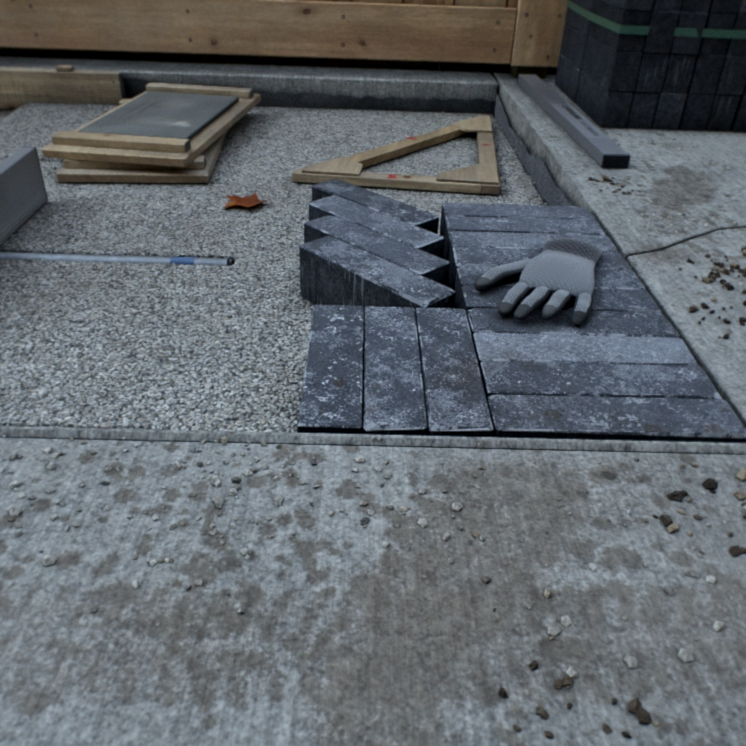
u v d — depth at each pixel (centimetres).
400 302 90.0
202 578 50.7
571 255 96.8
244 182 148.0
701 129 161.5
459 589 50.6
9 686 43.4
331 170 147.4
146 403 82.3
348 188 121.7
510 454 63.4
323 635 47.1
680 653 46.3
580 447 65.1
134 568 51.3
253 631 47.2
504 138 183.1
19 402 81.6
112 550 52.7
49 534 53.8
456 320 83.8
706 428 67.6
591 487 60.1
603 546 54.5
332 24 194.8
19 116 186.1
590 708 43.4
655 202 120.6
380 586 50.6
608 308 87.6
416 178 146.7
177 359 90.1
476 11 193.1
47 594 49.2
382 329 81.5
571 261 93.7
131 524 54.9
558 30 195.6
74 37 196.4
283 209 135.8
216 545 53.4
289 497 57.9
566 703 43.6
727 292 92.7
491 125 185.1
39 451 61.8
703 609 49.8
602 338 81.3
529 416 68.3
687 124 160.9
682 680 45.1
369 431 66.4
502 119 193.1
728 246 105.8
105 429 64.6
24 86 196.7
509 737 41.7
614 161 135.1
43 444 62.6
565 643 47.2
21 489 57.8
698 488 60.4
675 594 50.9
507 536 55.1
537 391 71.9
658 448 65.3
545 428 66.8
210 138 155.1
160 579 50.6
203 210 134.0
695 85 156.3
